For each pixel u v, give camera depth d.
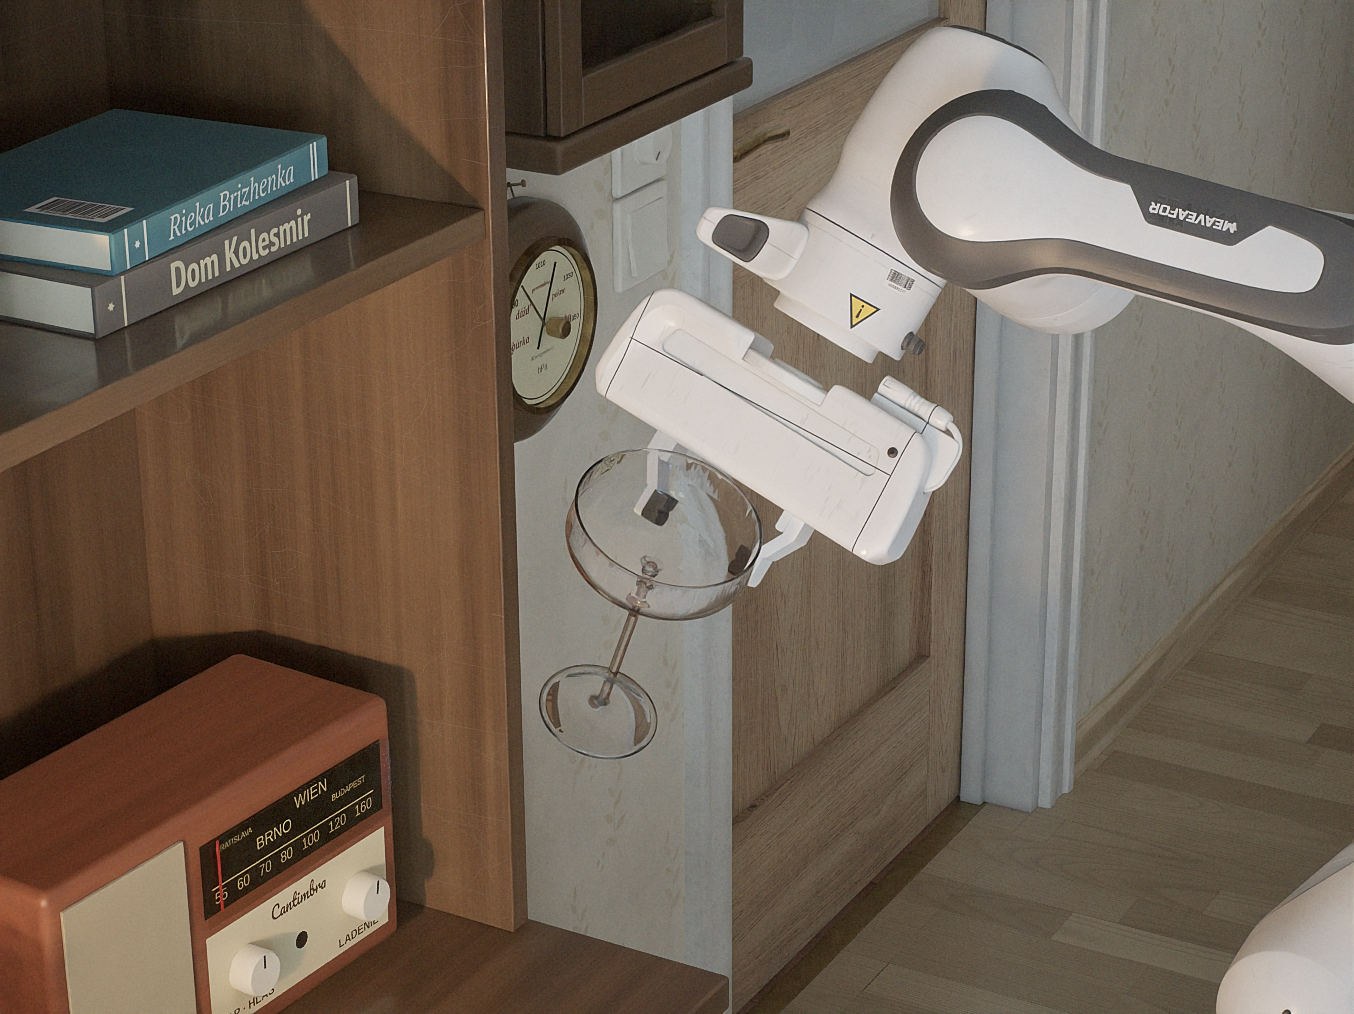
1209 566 4.197
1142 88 3.608
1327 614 4.285
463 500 1.884
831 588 3.341
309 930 1.880
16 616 1.931
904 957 3.417
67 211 1.613
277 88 1.847
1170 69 3.682
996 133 1.481
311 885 1.871
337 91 1.825
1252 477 4.299
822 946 3.438
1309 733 3.935
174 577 2.033
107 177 1.674
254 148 1.728
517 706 1.936
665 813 2.835
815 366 3.197
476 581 1.901
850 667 3.428
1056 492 3.588
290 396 1.926
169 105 1.895
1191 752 3.887
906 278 1.603
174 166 1.694
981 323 3.521
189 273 1.639
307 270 1.690
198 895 1.779
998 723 3.713
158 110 1.901
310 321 1.661
